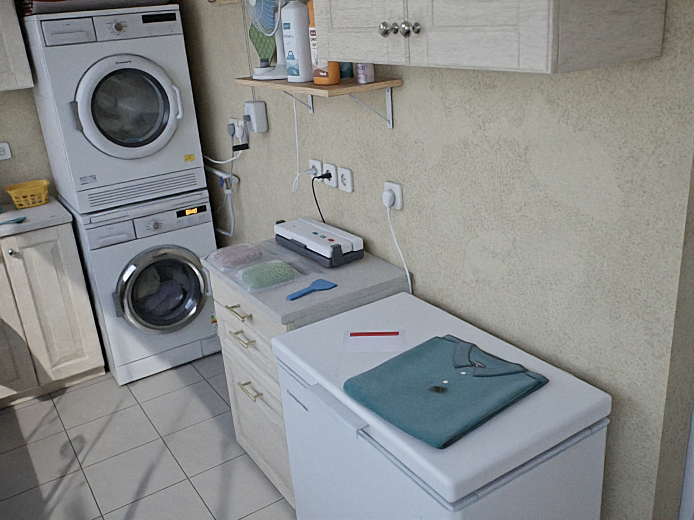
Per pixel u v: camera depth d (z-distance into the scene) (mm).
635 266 1412
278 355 1820
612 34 1153
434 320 1865
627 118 1338
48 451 2858
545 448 1380
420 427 1383
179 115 3017
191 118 3128
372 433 1460
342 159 2311
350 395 1526
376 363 1671
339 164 2337
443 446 1335
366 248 2329
